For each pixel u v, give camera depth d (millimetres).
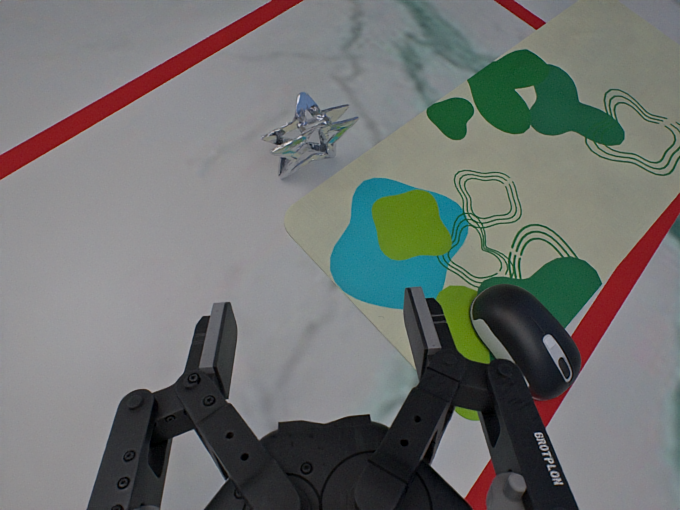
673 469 334
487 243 388
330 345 336
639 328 377
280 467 122
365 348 338
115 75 408
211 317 180
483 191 410
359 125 424
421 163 413
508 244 391
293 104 423
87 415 295
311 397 319
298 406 315
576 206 418
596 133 459
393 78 454
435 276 369
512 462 132
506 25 510
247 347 327
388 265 367
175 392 151
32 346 307
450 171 414
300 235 367
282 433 139
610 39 522
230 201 373
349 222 378
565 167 435
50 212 348
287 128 345
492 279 375
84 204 354
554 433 332
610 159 447
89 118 386
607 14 540
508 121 449
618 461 330
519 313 326
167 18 444
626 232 413
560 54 500
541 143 443
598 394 349
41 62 403
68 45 414
